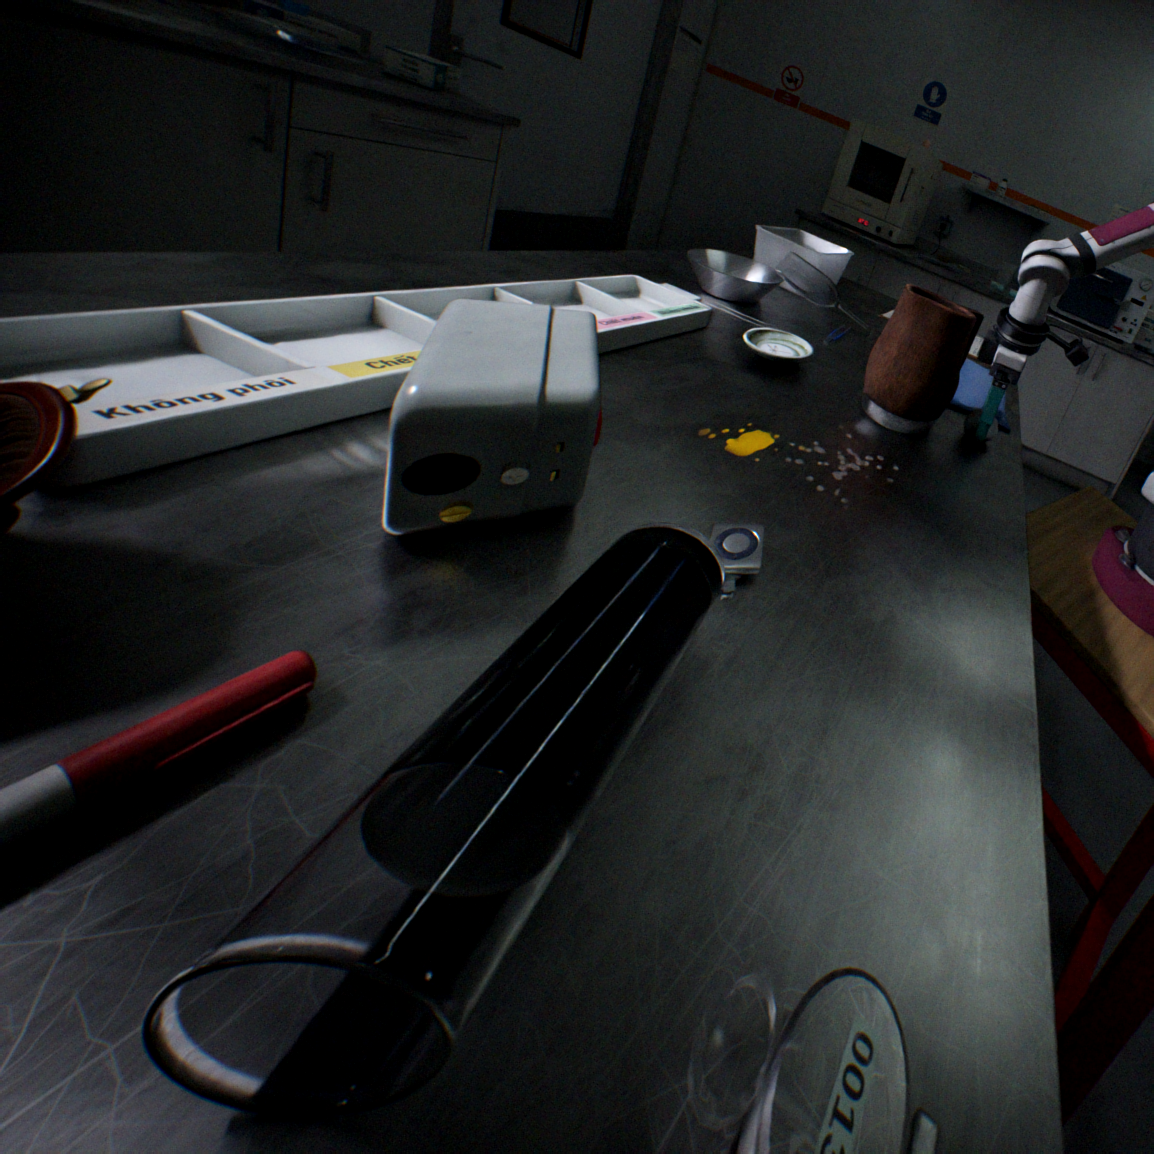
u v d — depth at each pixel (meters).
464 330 0.267
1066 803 1.003
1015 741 0.257
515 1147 0.114
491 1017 0.128
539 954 0.140
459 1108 0.116
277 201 1.099
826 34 2.793
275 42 1.102
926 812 0.211
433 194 1.379
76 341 0.248
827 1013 0.133
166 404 0.222
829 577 0.312
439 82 1.352
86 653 0.159
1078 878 0.799
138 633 0.168
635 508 0.303
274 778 0.150
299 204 1.134
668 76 2.703
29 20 0.768
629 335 0.480
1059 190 2.805
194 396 0.231
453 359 0.240
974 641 0.310
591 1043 0.130
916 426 0.550
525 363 0.257
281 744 0.157
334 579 0.205
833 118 2.874
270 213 1.096
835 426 0.503
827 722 0.229
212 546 0.199
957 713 0.259
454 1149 0.111
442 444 0.220
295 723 0.163
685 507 0.319
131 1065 0.106
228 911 0.127
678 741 0.200
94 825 0.131
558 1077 0.124
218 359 0.280
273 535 0.212
